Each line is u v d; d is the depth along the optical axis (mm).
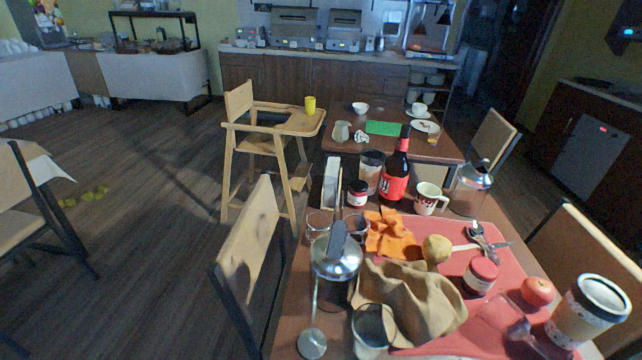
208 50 3673
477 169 873
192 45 3662
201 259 1546
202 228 1759
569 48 2885
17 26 3104
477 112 4194
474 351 509
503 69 3803
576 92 2240
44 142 2650
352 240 545
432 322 510
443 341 525
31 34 3137
